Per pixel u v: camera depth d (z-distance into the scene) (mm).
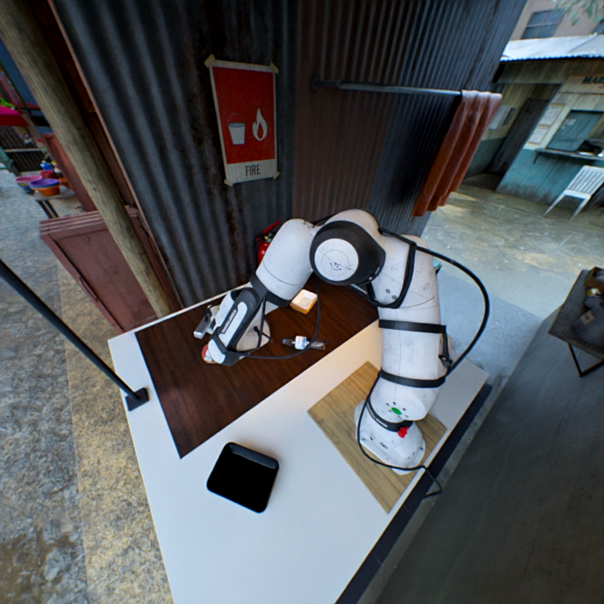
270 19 883
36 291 2455
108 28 668
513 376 1845
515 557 618
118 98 752
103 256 1070
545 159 5063
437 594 755
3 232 3338
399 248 369
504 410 1465
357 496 610
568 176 4913
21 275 2644
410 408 422
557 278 3078
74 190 2745
